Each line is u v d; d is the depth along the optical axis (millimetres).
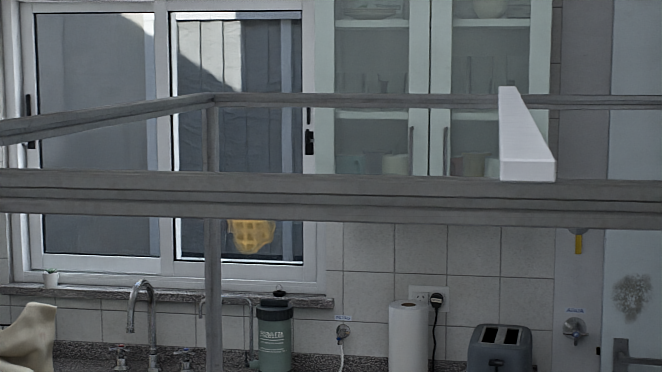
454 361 2824
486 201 663
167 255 2985
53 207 708
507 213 655
